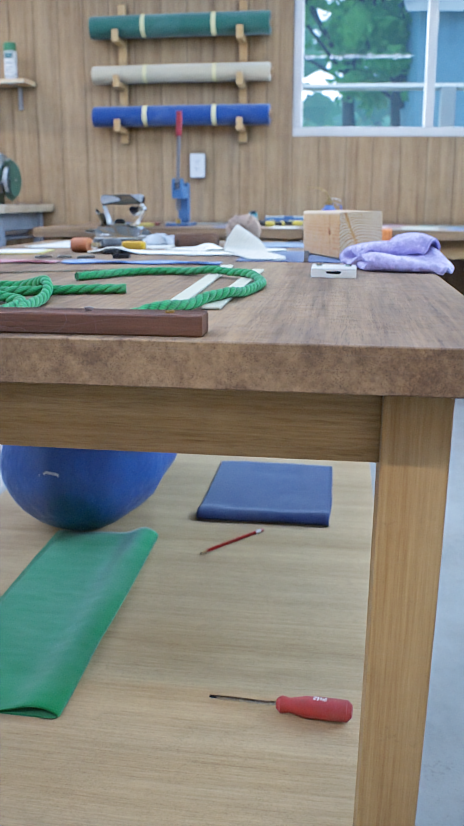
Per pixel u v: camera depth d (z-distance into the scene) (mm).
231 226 1852
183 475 1961
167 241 1903
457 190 3881
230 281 1047
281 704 1031
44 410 709
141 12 3861
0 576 1424
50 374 624
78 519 1529
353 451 678
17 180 3847
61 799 883
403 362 581
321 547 1553
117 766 939
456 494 2423
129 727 1012
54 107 4049
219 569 1459
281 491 1838
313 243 1550
